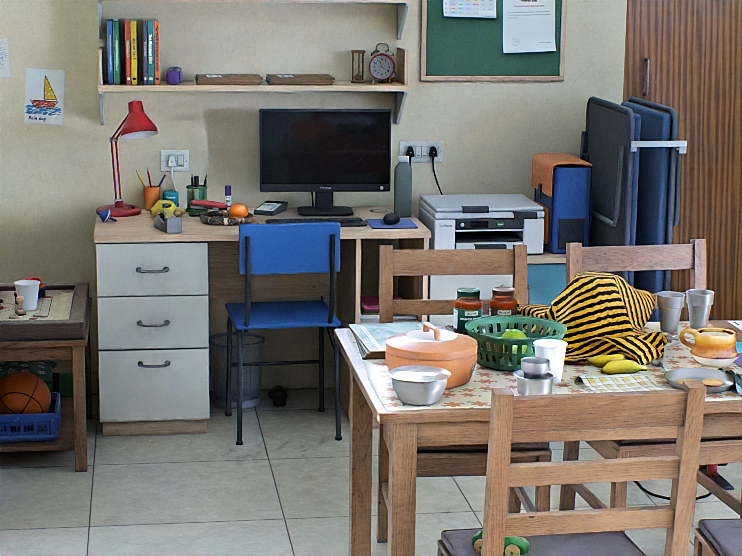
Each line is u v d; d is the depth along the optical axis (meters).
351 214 6.062
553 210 6.029
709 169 6.611
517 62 6.311
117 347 5.692
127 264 5.638
